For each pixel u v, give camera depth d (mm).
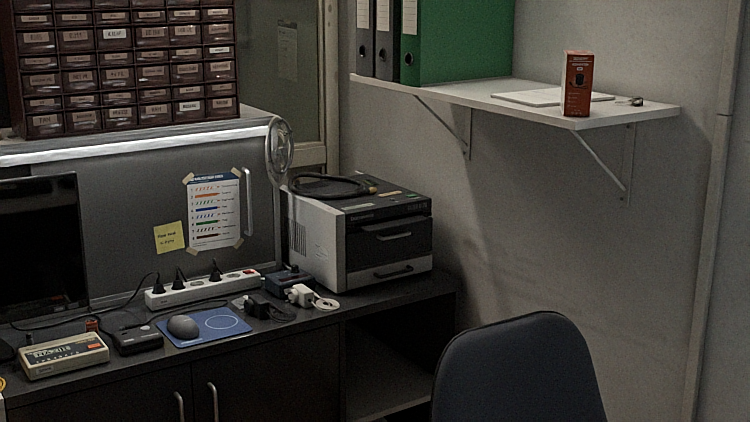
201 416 2006
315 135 2985
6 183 1853
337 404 2228
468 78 2008
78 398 1825
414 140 2488
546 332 1574
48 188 1905
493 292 2290
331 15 2721
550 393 1588
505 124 2146
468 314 2399
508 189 2175
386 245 2301
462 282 2399
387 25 1991
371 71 2086
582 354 1608
